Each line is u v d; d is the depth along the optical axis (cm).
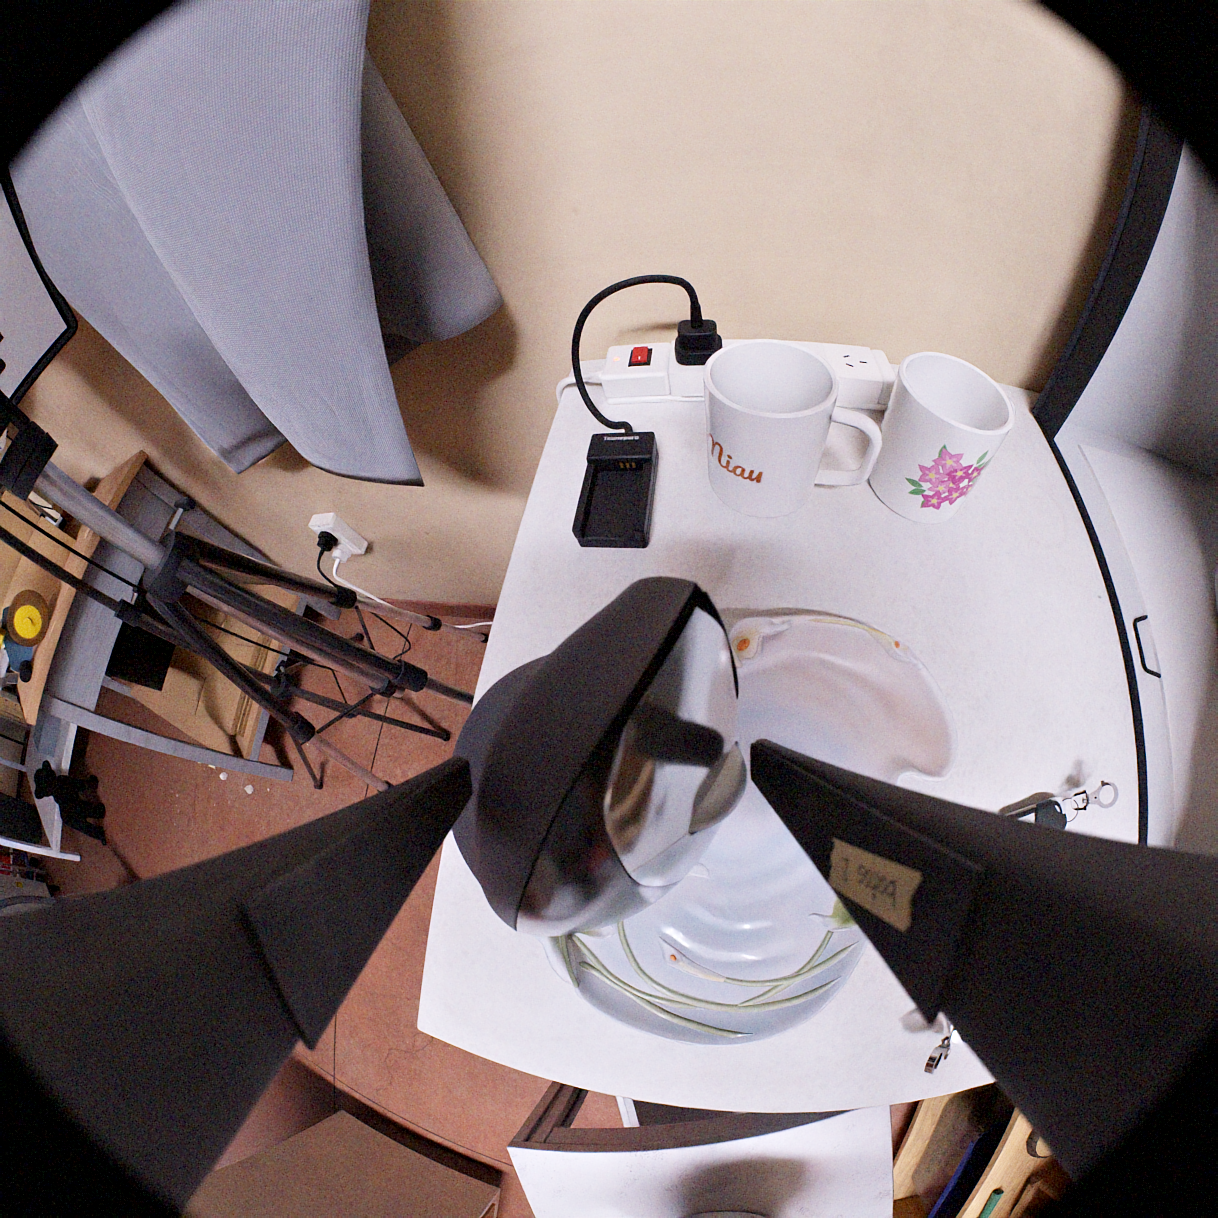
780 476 25.1
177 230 10.9
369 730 112.9
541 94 17.5
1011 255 19.2
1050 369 26.6
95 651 53.7
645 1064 16.3
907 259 24.3
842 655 23.3
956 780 19.5
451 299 27.6
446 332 29.7
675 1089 15.2
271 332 19.2
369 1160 40.0
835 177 20.2
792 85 14.3
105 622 56.4
